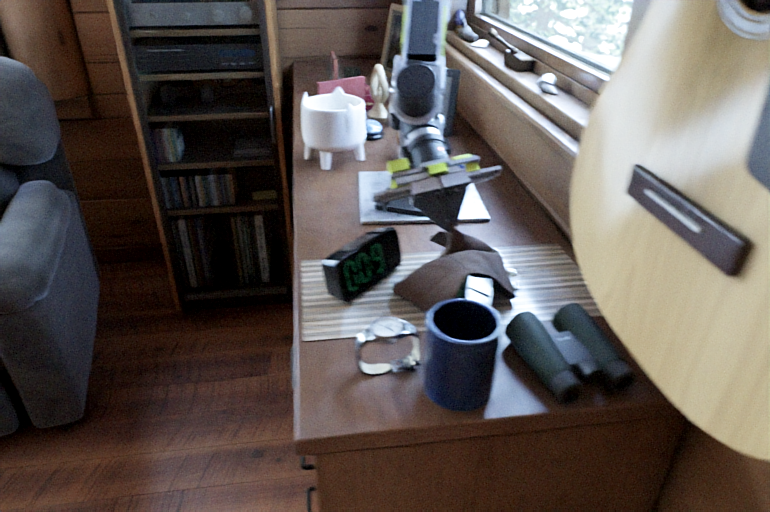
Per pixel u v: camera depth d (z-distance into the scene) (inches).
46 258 63.99
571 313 29.66
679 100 18.16
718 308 16.60
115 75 90.86
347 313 32.53
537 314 32.49
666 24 18.74
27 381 64.38
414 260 37.68
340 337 30.64
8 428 66.09
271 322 91.29
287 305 95.37
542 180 43.10
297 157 54.38
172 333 88.78
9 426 66.04
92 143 95.77
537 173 43.96
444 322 27.24
